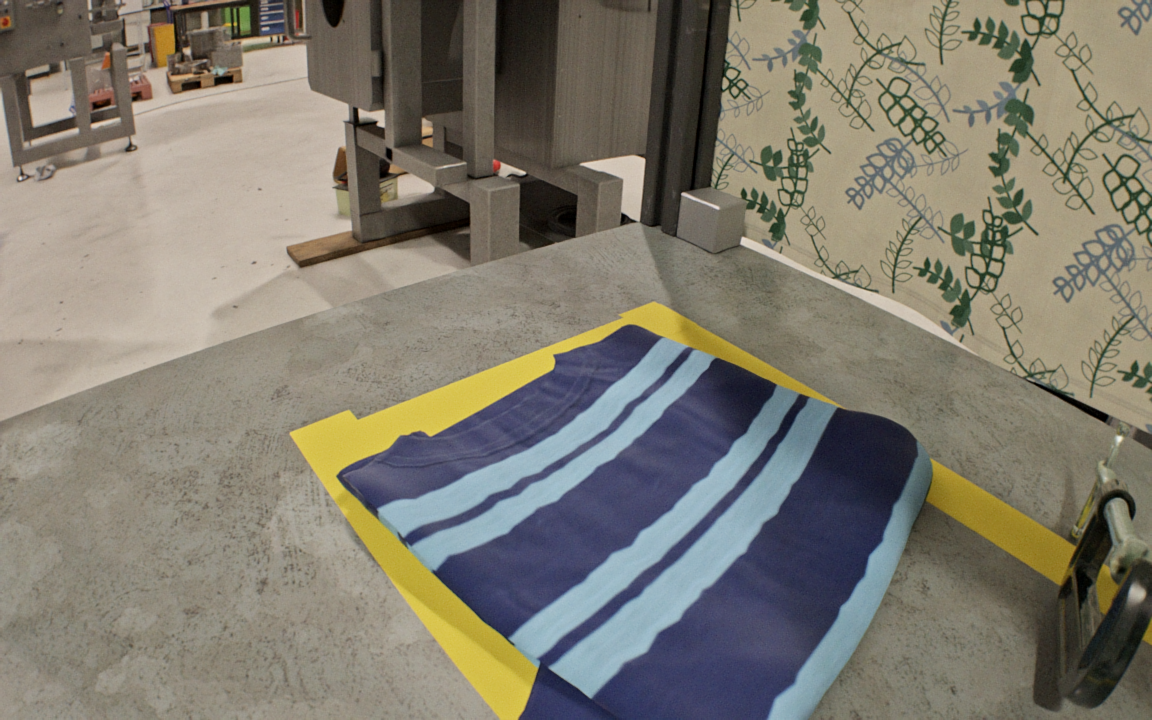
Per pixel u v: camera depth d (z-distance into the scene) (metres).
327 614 0.212
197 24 11.456
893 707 0.188
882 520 0.241
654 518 0.251
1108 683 0.148
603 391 0.324
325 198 3.095
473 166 1.766
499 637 0.211
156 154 3.904
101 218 2.860
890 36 0.386
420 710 0.185
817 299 0.447
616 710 0.179
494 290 0.428
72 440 0.270
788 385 0.351
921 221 0.421
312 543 0.238
